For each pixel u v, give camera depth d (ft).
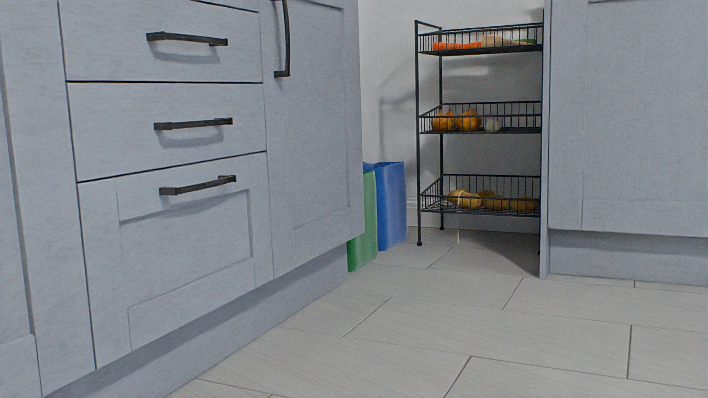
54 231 2.849
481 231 8.170
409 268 6.551
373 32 8.440
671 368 4.039
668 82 5.346
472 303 5.407
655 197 5.531
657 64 5.359
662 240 5.718
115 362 3.482
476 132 6.983
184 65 3.598
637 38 5.392
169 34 3.310
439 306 5.354
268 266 4.491
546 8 5.629
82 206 2.985
